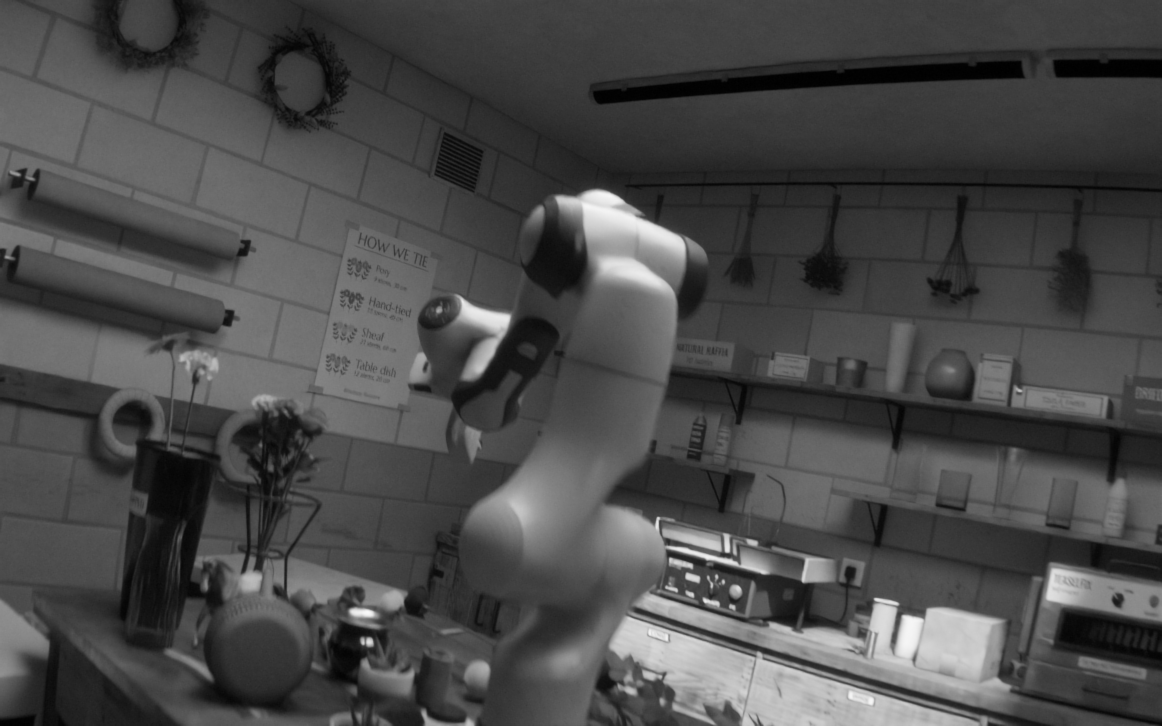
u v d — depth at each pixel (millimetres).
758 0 2370
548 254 997
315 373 3171
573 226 998
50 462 2480
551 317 1209
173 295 2617
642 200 4127
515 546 876
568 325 1225
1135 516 2645
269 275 2996
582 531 914
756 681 2697
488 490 3861
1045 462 2865
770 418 3537
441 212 3528
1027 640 2369
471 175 3593
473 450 1533
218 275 2855
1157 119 2399
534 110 3606
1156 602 2117
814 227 3570
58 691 1390
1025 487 2891
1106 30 2031
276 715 1206
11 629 1550
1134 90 2280
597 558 936
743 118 3242
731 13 2478
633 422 941
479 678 1482
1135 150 2652
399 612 1939
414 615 2043
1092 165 2870
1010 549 2882
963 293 3052
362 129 3212
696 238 3907
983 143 2947
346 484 3313
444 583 3570
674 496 3736
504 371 1269
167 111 2654
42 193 2285
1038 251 3002
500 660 947
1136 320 2753
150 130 2622
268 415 1685
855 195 3482
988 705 2263
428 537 3633
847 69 2590
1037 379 2931
